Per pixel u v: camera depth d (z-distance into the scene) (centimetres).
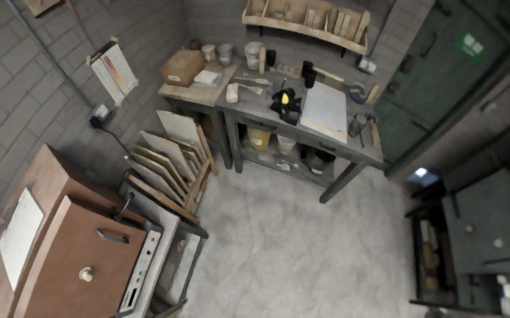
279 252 133.0
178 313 104.0
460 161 90.7
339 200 155.9
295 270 125.3
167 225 75.5
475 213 55.2
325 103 93.1
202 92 96.3
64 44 33.6
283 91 85.2
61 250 21.8
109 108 66.8
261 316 107.3
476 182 62.2
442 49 56.6
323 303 110.5
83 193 31.4
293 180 166.8
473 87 54.7
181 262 108.6
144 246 58.5
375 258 125.2
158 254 68.0
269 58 105.8
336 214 148.8
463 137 75.7
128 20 59.8
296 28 77.7
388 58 76.4
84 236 28.9
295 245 135.7
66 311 21.0
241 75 105.5
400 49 68.1
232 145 129.3
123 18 56.5
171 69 89.9
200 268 124.1
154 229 64.8
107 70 56.2
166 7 81.1
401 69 82.1
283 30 94.3
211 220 145.4
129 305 49.2
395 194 157.7
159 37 86.3
